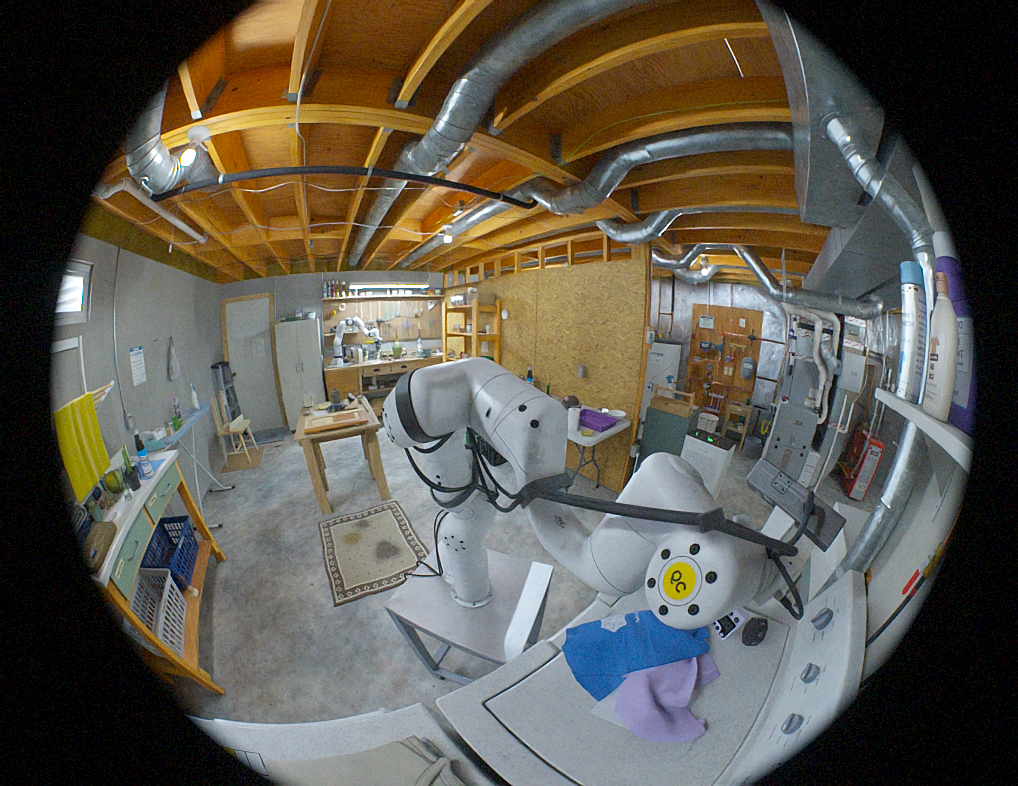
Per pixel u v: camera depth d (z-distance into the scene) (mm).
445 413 284
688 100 458
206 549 727
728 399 3196
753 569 104
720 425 3345
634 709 185
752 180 822
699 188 1113
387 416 360
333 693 455
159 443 641
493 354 3531
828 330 1463
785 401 1948
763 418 2769
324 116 452
